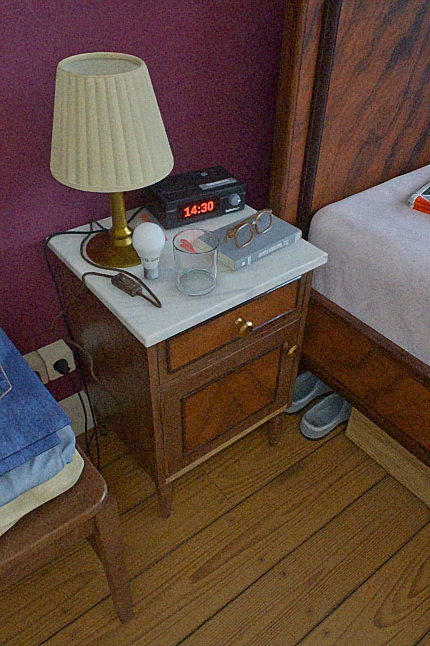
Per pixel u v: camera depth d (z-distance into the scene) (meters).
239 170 1.346
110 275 0.973
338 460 1.426
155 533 1.262
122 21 0.974
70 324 1.271
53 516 0.799
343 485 1.369
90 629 1.103
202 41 1.094
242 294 0.952
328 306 1.218
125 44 1.000
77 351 1.276
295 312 1.132
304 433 1.464
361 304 1.178
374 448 1.387
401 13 1.090
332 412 1.536
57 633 1.097
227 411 1.171
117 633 1.098
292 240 1.072
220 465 1.408
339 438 1.481
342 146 1.196
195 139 1.212
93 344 1.146
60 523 0.791
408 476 1.323
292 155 1.111
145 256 0.930
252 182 1.397
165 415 1.036
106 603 1.142
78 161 0.851
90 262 1.009
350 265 1.158
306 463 1.417
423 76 1.244
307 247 1.071
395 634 1.106
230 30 1.121
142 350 0.922
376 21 1.059
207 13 1.069
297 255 1.048
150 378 0.948
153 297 0.935
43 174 1.034
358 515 1.306
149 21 1.005
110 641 1.087
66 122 0.838
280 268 1.013
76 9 0.916
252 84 1.230
